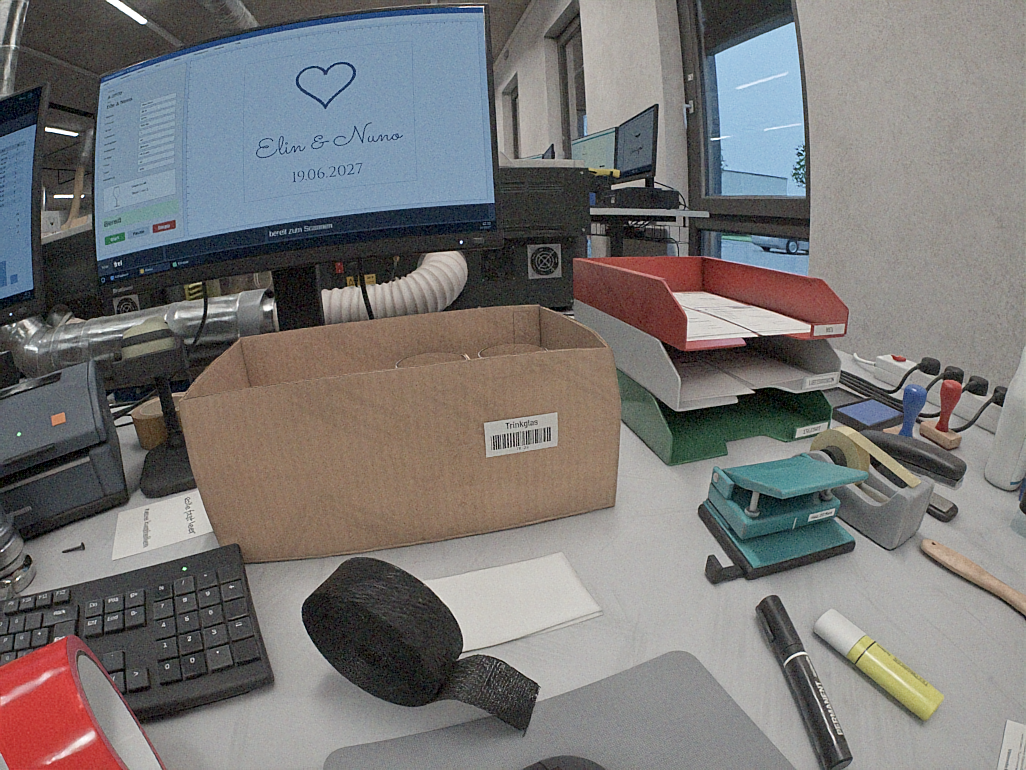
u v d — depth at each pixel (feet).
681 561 1.171
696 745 0.656
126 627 0.796
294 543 1.207
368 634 0.722
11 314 1.243
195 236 1.606
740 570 1.081
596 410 1.317
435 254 3.545
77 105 12.991
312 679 0.842
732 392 1.689
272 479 1.140
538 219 3.887
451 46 1.597
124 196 1.504
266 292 3.246
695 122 7.068
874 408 1.866
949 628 0.735
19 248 1.227
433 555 1.260
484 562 1.228
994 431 1.540
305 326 2.032
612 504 1.435
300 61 1.516
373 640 0.722
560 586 1.114
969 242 2.696
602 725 0.728
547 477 1.343
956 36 2.092
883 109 3.227
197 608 0.896
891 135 3.239
